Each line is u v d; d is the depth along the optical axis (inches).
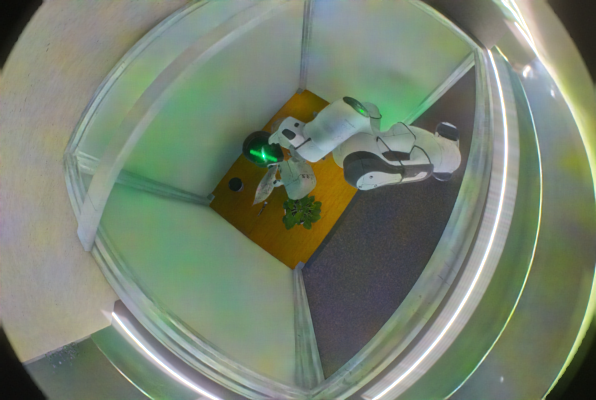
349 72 30.75
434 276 6.06
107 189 5.74
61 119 5.73
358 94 34.98
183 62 6.10
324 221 40.83
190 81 16.69
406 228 70.07
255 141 39.05
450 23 8.60
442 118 76.53
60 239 9.72
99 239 5.83
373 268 68.25
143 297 5.82
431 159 17.40
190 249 16.69
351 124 15.92
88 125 7.42
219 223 34.10
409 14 12.25
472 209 6.20
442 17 8.67
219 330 9.20
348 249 69.00
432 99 22.28
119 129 5.74
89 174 9.79
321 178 41.81
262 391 5.19
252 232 40.37
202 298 11.20
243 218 40.66
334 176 41.90
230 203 40.96
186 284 11.29
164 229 15.82
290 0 6.78
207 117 24.07
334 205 41.22
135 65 9.05
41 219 5.62
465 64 12.20
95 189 5.42
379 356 5.48
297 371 8.73
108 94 7.79
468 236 6.09
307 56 32.21
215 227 29.93
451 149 17.98
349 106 15.21
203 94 20.12
